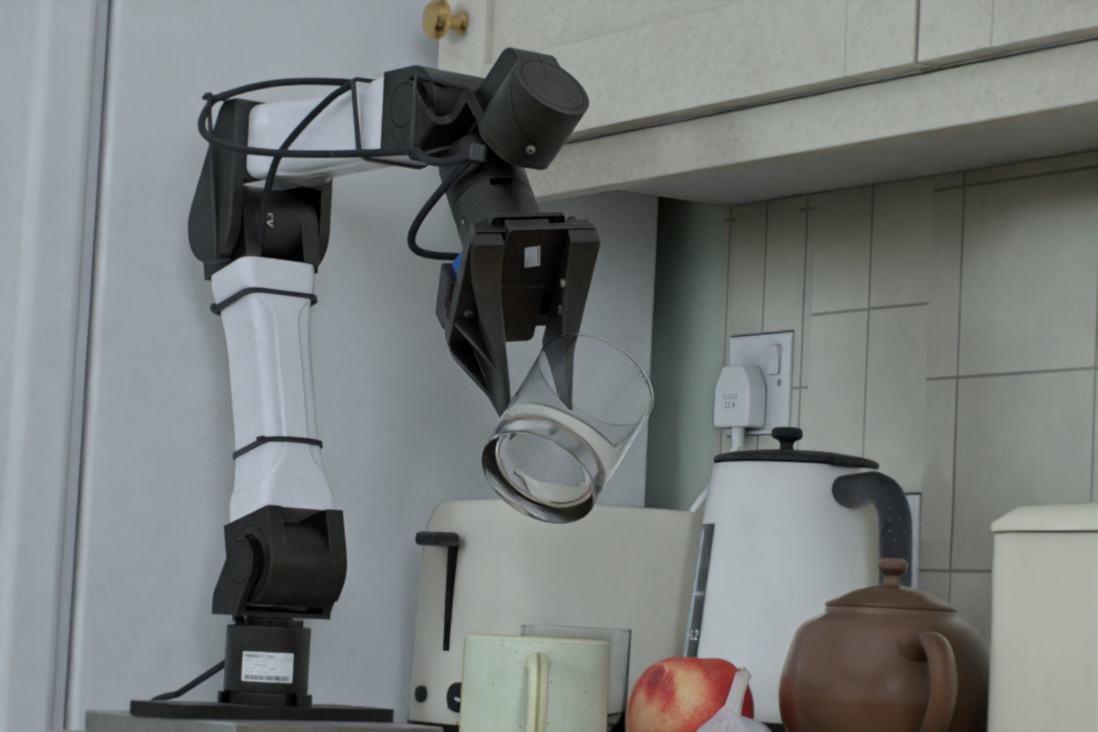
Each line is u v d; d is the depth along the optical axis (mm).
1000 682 1756
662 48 2125
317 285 2376
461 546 2231
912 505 2306
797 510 2098
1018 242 2235
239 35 2347
